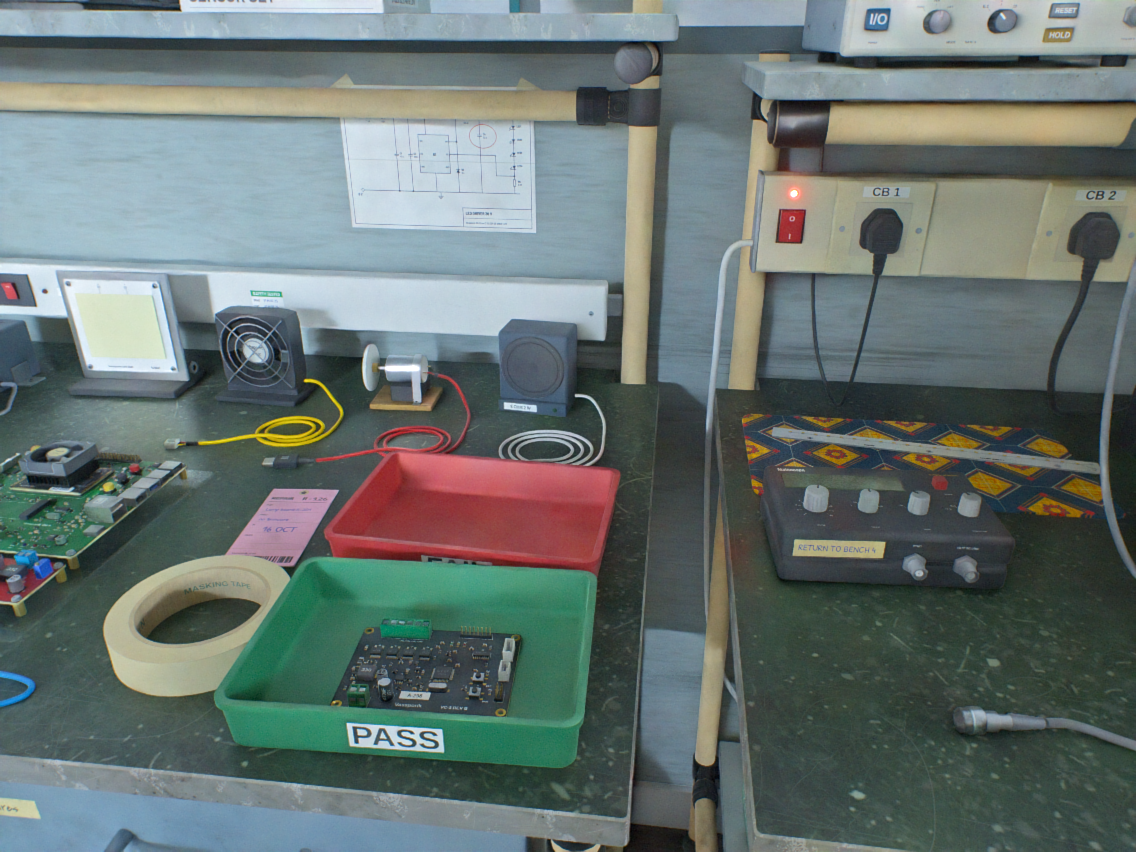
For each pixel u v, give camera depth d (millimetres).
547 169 879
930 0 560
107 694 480
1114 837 397
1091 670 500
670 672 1150
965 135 561
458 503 667
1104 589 573
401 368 837
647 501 679
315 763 434
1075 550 616
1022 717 452
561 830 411
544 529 632
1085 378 903
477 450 762
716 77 821
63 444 681
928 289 883
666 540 1059
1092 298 867
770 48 804
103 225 970
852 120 564
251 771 430
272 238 950
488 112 817
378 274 885
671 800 1239
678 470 1013
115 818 523
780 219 776
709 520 1038
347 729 428
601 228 898
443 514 652
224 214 945
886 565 561
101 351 881
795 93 546
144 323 864
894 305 895
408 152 888
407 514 652
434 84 857
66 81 903
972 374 917
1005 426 811
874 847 391
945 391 891
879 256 751
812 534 554
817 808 410
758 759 437
